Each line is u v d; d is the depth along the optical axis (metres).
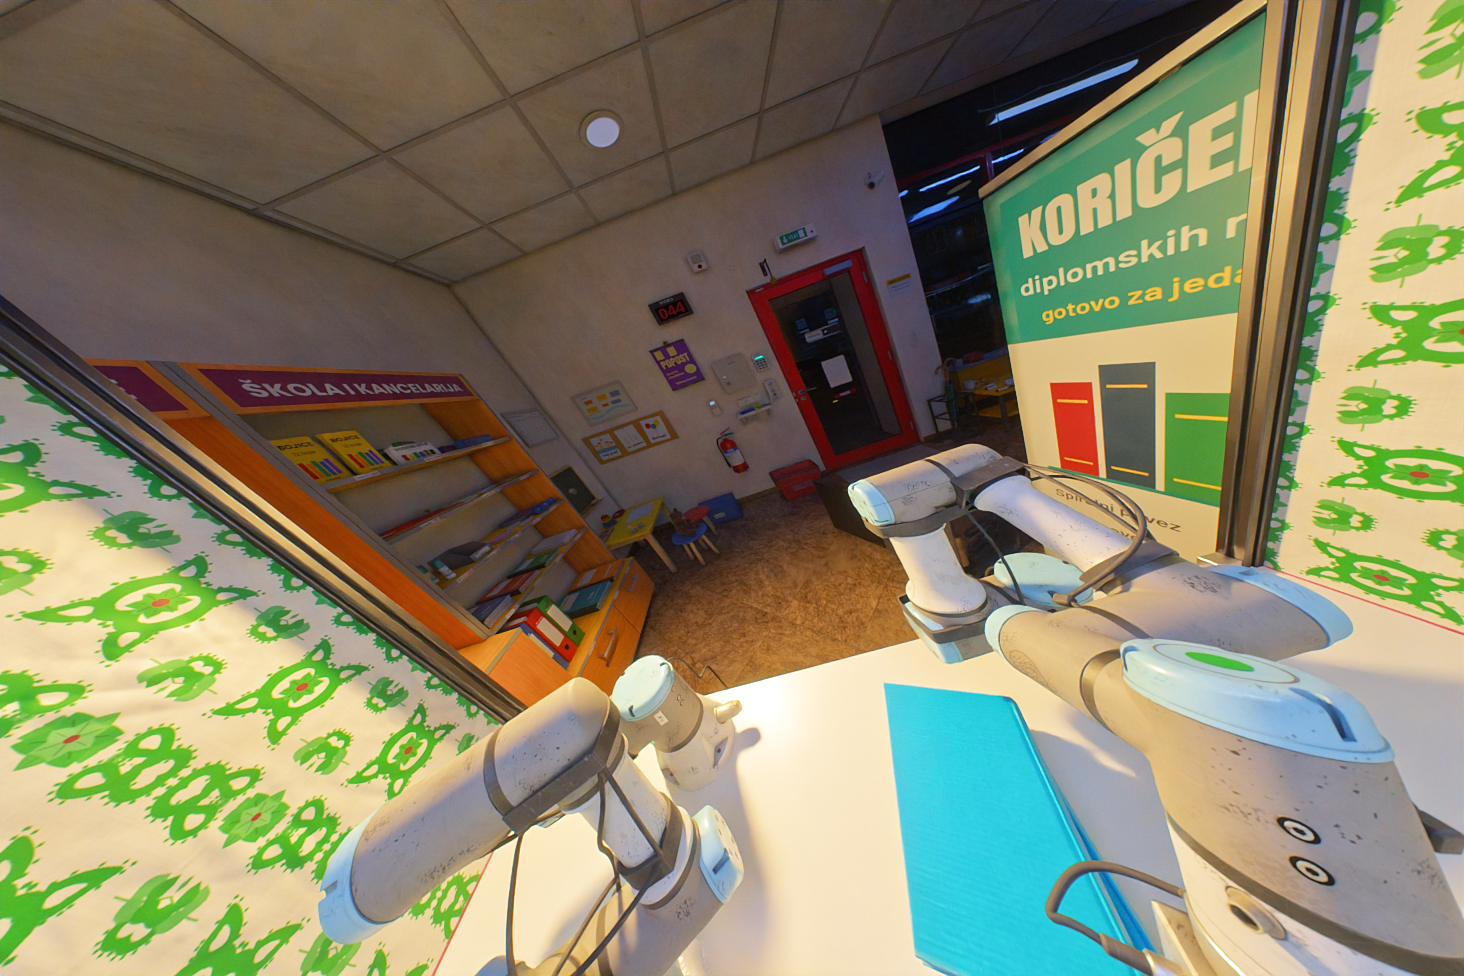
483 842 0.219
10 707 0.247
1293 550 0.431
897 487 0.360
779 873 0.347
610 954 0.242
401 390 1.217
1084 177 0.561
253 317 1.145
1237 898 0.123
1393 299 0.290
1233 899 0.123
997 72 2.105
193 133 1.013
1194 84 0.423
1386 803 0.110
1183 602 0.209
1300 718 0.119
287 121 1.066
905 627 1.280
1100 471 0.800
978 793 0.303
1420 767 0.279
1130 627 0.207
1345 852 0.110
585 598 1.648
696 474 2.949
